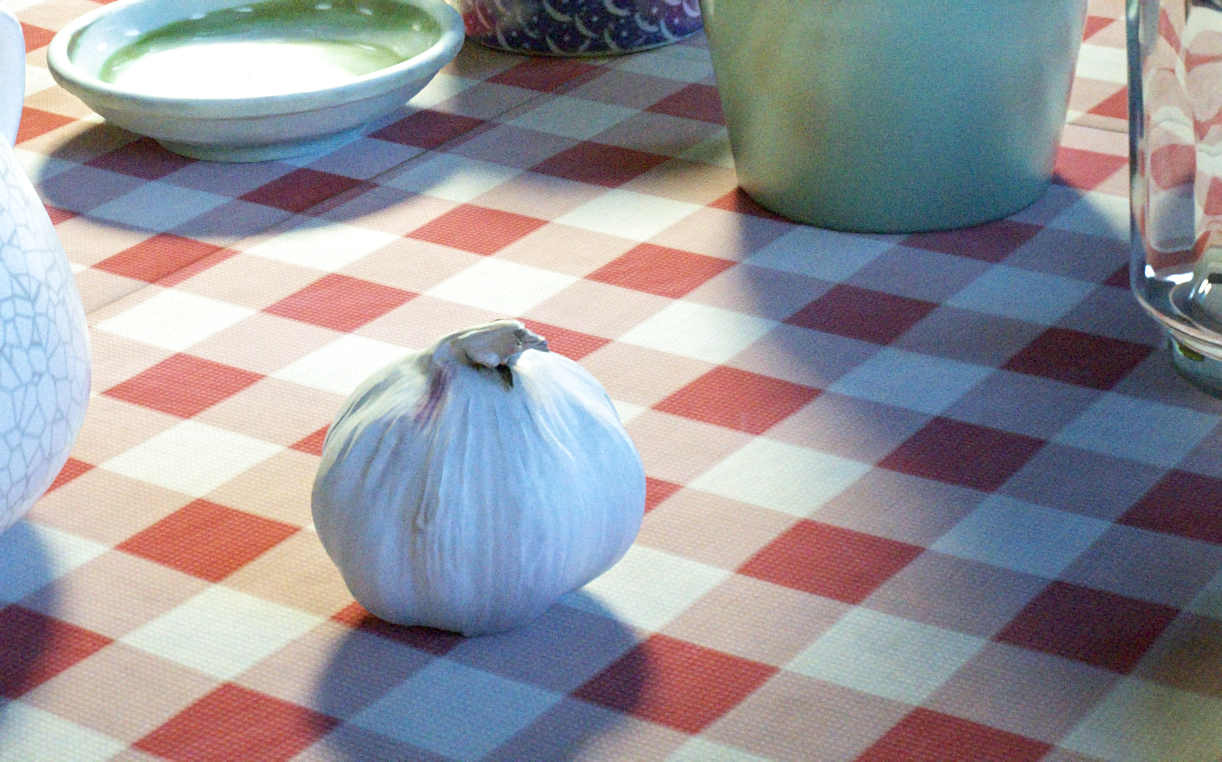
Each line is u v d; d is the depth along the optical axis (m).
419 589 0.437
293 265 0.606
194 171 0.665
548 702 0.430
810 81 0.589
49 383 0.465
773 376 0.537
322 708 0.433
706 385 0.535
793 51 0.589
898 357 0.540
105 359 0.565
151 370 0.559
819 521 0.479
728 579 0.463
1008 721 0.413
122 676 0.446
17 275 0.463
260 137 0.649
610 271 0.591
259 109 0.638
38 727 0.432
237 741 0.425
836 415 0.518
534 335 0.438
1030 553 0.462
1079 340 0.541
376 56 0.703
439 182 0.648
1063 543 0.464
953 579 0.456
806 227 0.607
